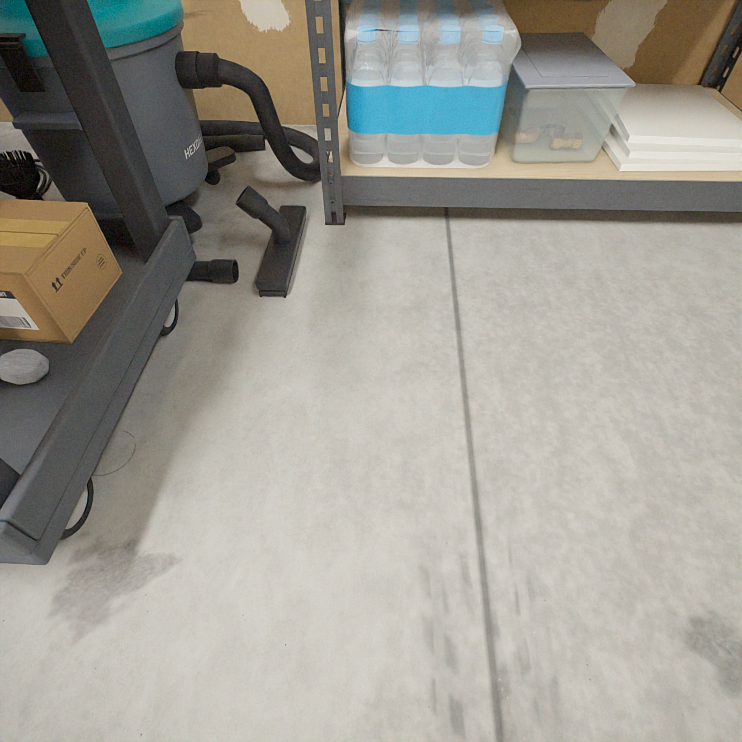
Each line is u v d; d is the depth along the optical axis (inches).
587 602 18.54
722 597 18.60
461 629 17.98
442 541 20.19
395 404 24.98
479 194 33.79
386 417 24.44
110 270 23.07
